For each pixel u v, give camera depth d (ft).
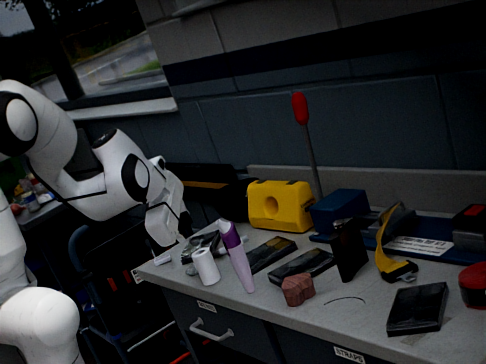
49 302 4.010
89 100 9.742
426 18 4.326
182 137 7.545
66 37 82.930
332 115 5.477
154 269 6.172
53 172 4.739
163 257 6.292
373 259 4.779
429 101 4.654
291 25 5.295
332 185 5.820
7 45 79.721
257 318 5.071
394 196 5.300
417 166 5.058
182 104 7.175
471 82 4.318
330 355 4.518
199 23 6.191
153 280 6.145
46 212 9.317
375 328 4.034
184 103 7.136
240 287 5.190
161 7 6.539
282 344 4.979
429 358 3.604
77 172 5.166
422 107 4.728
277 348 5.155
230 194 6.568
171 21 6.516
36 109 4.291
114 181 5.072
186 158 7.728
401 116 4.919
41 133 4.366
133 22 86.320
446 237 4.565
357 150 5.467
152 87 8.192
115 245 7.499
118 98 9.003
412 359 3.703
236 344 5.634
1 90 4.209
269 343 5.139
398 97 4.847
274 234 5.829
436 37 4.343
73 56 83.828
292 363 5.018
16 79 80.886
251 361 9.347
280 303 4.736
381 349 3.885
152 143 8.179
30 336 4.041
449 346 3.628
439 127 4.706
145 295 7.811
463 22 4.140
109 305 7.631
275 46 5.565
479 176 4.561
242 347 5.572
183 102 7.149
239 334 5.480
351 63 5.032
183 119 7.321
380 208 5.473
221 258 5.812
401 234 4.847
